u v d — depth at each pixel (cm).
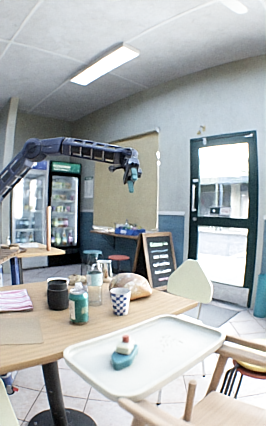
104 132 477.6
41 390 133.1
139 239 331.8
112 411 120.9
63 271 458.5
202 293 158.3
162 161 378.1
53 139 123.1
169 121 365.6
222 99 300.6
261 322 239.9
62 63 302.9
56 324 81.7
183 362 58.5
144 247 323.3
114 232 424.7
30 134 499.2
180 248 358.8
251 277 283.3
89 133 514.3
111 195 461.4
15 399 118.3
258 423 50.1
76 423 106.3
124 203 437.0
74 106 472.0
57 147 122.8
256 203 278.3
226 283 308.9
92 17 207.2
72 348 61.7
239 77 279.0
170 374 51.1
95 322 86.1
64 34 234.2
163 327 80.2
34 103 438.6
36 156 123.7
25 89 372.4
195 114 332.4
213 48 259.2
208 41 245.4
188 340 70.6
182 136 350.3
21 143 487.4
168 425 34.9
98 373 53.1
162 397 135.3
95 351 63.5
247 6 169.0
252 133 276.7
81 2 180.4
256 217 278.8
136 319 90.2
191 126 338.5
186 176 348.6
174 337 72.9
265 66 250.9
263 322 239.3
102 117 482.4
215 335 72.9
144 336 73.7
